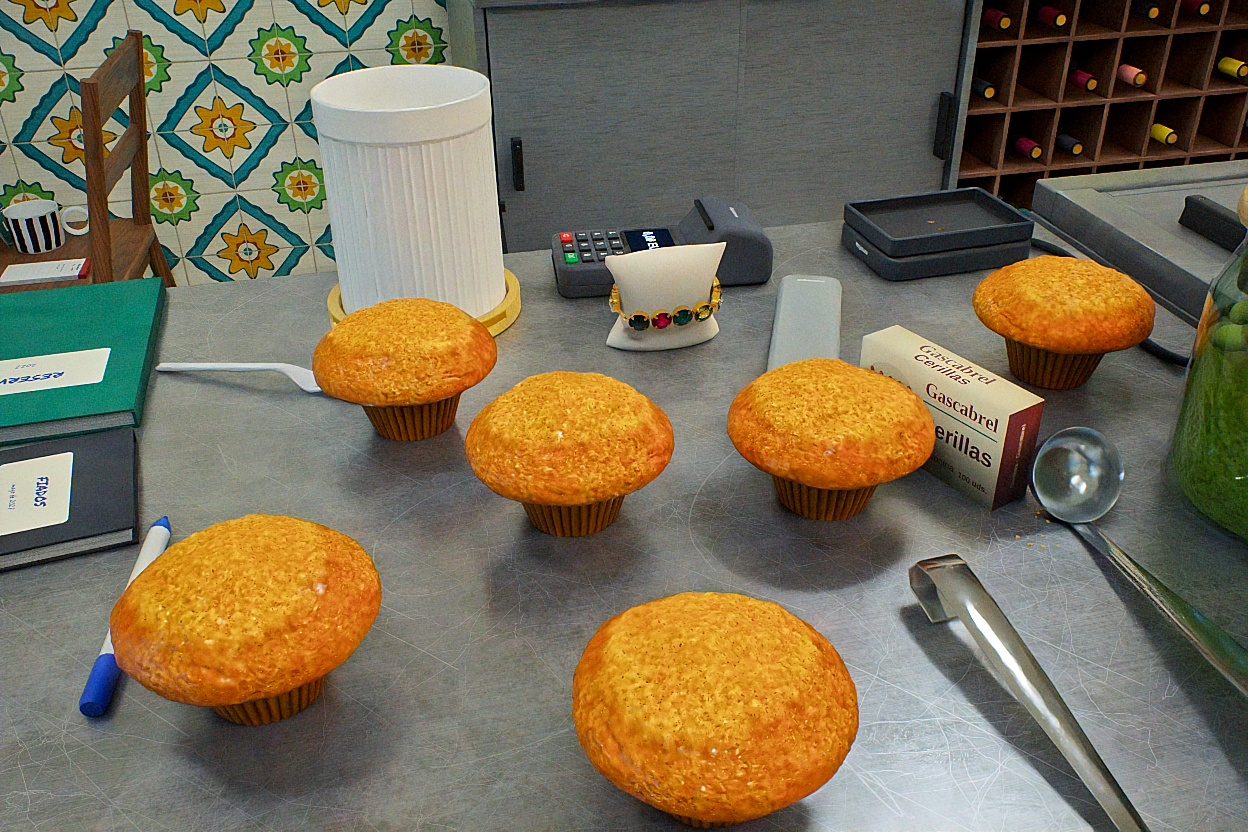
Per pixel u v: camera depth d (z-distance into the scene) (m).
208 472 0.665
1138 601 0.554
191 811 0.453
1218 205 0.912
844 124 2.088
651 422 0.586
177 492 0.647
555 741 0.482
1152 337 0.797
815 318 0.783
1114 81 2.166
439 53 2.399
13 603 0.565
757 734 0.398
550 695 0.505
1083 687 0.505
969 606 0.516
